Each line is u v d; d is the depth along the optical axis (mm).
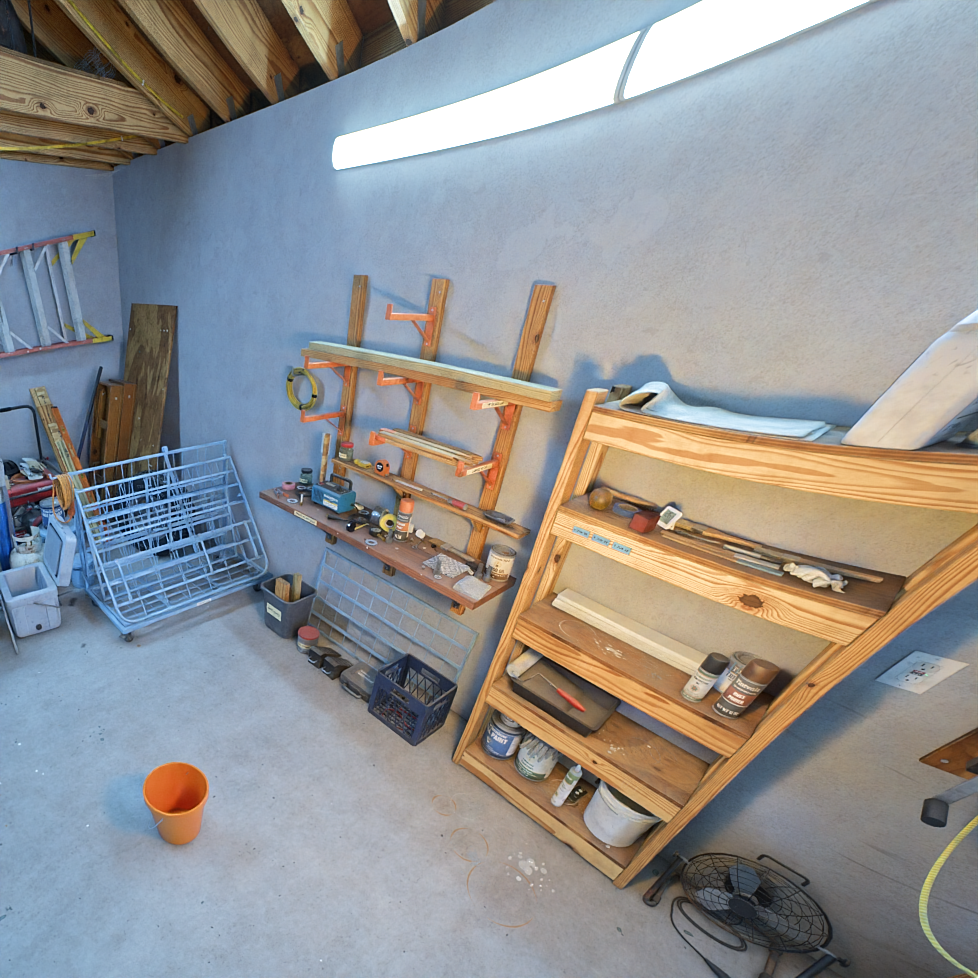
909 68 1133
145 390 4065
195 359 3618
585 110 1461
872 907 1575
